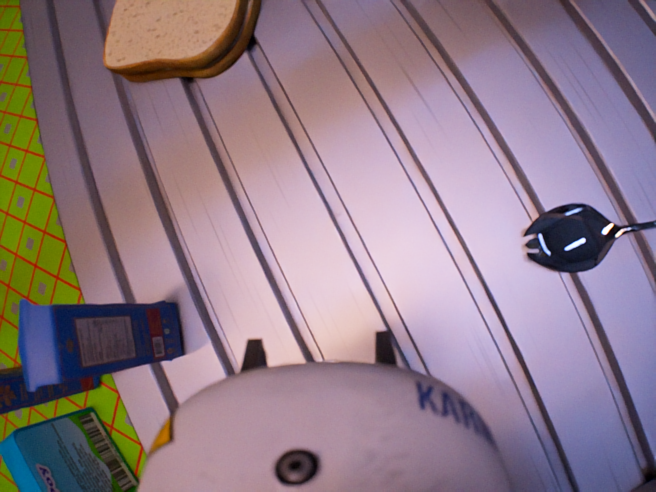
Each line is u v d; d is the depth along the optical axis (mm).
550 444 222
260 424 68
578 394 212
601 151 222
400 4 269
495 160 235
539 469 211
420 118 246
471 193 236
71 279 284
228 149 269
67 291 284
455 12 248
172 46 252
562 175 226
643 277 210
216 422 71
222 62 266
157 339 232
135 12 264
